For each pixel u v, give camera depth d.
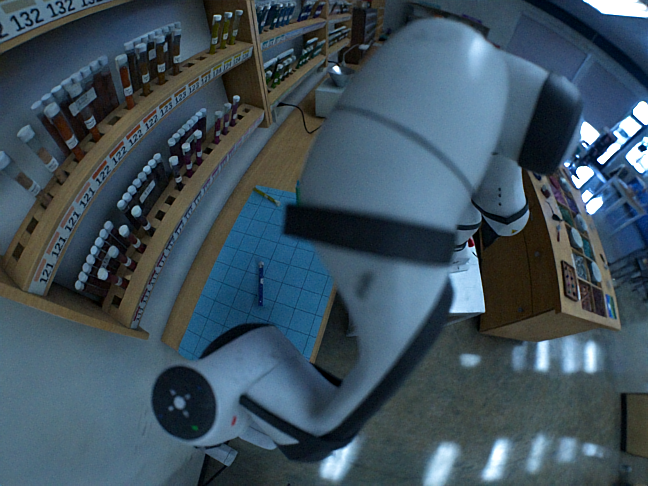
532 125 0.095
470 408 1.131
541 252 0.832
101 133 0.199
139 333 0.342
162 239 0.388
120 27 0.150
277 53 0.698
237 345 0.203
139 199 0.335
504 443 0.920
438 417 1.136
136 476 0.354
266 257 0.708
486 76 0.067
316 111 1.034
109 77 0.162
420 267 0.103
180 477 0.636
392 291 0.107
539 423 0.918
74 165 0.169
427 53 0.071
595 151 1.792
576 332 0.782
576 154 2.201
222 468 0.873
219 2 0.269
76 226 0.187
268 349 0.211
